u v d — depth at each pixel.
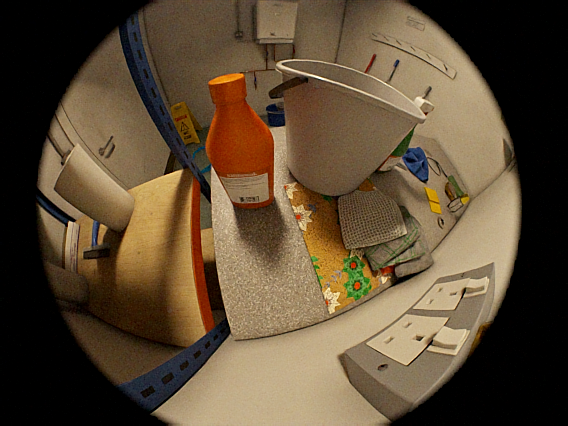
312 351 0.129
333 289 0.242
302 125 0.198
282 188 0.342
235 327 0.208
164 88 1.071
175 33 0.473
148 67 0.085
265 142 0.169
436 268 0.168
